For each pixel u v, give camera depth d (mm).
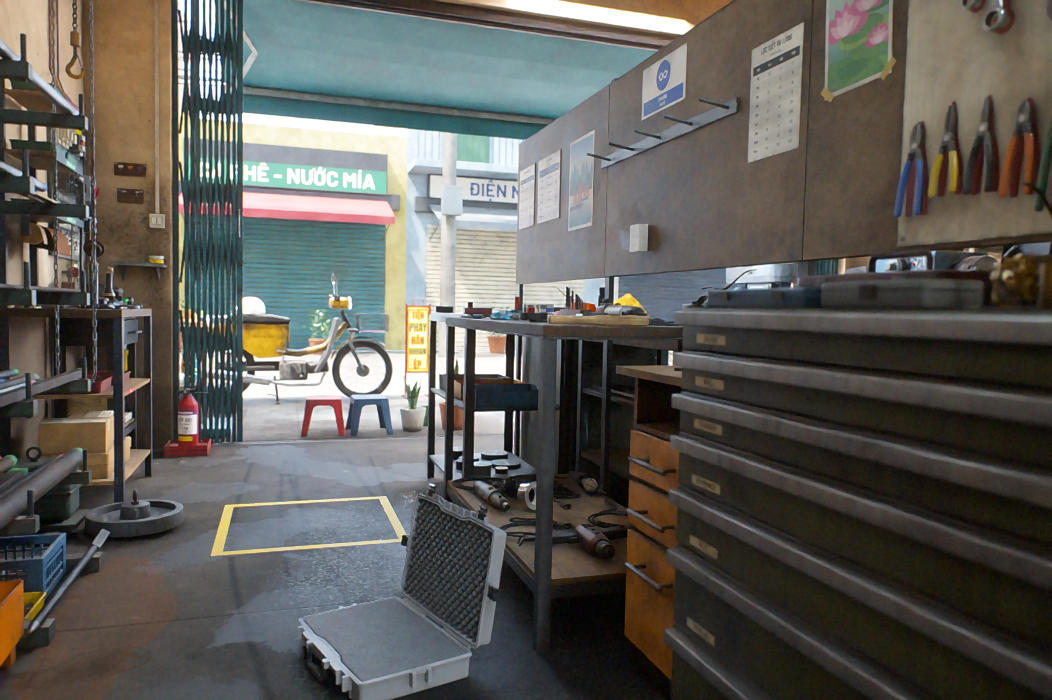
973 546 767
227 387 4711
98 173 4351
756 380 1163
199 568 2514
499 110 6680
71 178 3723
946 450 830
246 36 5240
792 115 1838
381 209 13873
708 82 2204
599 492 2899
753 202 1991
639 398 1872
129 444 3517
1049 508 718
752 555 1171
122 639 1976
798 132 1816
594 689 1769
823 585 1017
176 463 4136
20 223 3278
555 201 3425
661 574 1711
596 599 2320
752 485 1171
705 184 2217
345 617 2003
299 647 1952
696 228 2265
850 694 968
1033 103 1245
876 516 892
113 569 2487
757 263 1973
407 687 1718
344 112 6375
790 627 1045
